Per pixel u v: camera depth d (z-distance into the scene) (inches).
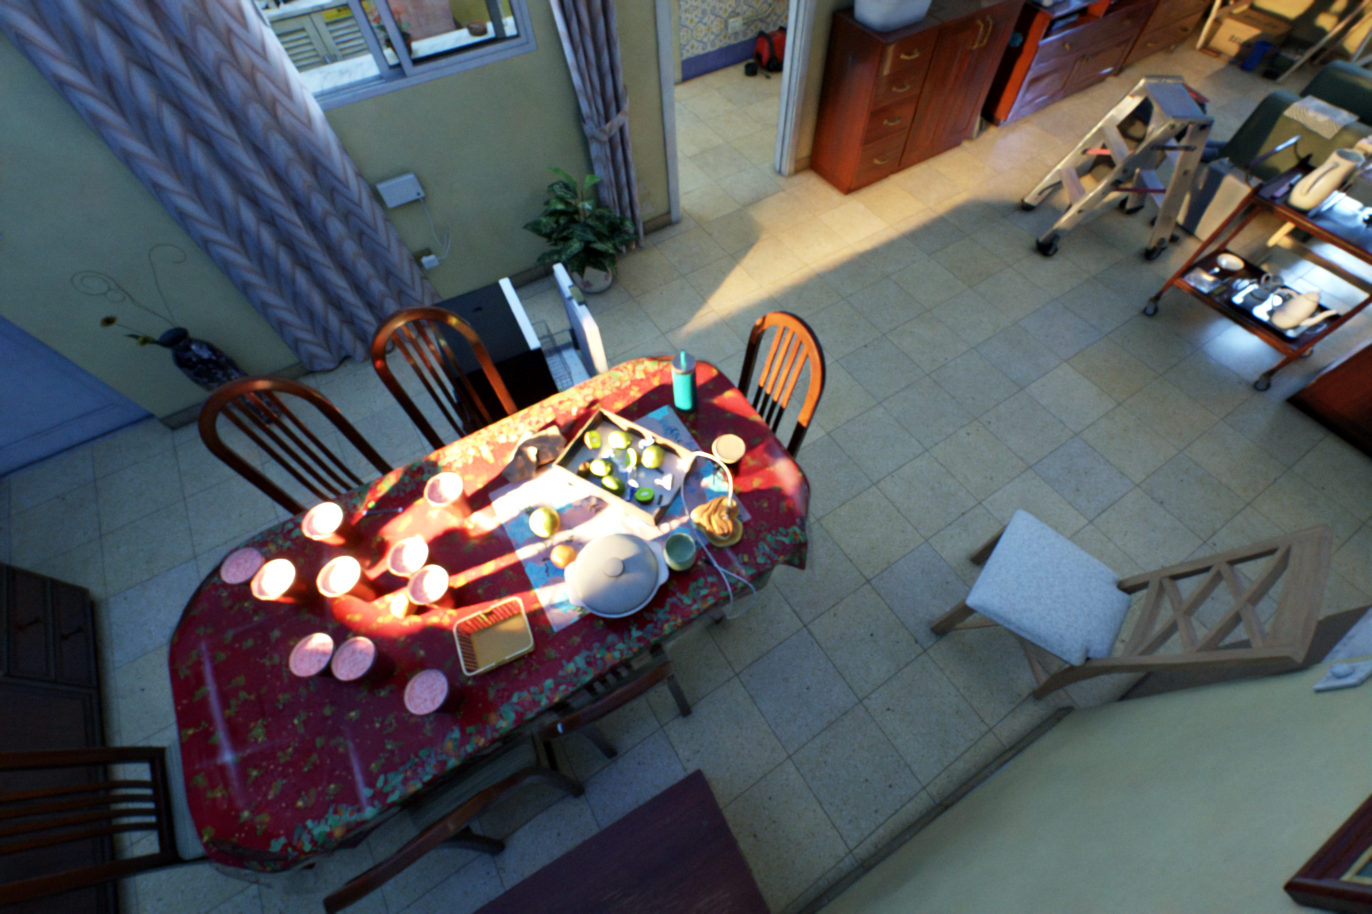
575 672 53.66
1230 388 108.65
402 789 48.54
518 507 62.72
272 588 53.14
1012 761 72.03
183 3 64.53
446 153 95.88
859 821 72.45
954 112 137.49
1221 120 157.69
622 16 95.45
